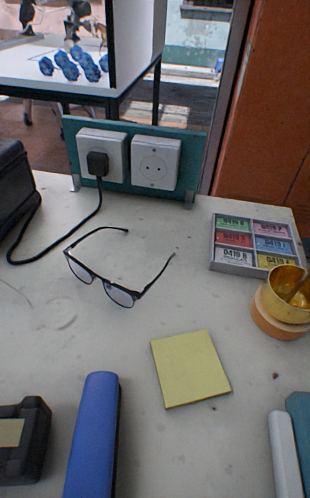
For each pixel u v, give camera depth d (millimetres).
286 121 1183
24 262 422
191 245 476
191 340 337
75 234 480
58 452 259
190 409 291
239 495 243
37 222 498
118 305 380
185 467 256
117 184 571
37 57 1420
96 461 211
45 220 504
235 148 1304
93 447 218
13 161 445
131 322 362
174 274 426
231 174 1399
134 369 318
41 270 417
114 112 1152
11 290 388
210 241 477
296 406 277
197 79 5005
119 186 573
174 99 4044
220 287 412
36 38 1775
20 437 221
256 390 308
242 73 1208
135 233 491
